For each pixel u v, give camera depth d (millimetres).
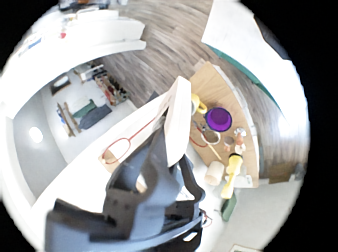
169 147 81
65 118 1536
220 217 586
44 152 812
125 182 62
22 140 371
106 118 2006
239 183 389
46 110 1363
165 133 86
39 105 1098
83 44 472
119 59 1478
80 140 1655
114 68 1806
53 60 344
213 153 491
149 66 1212
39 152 681
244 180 343
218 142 393
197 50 617
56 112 1504
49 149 1004
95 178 363
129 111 2270
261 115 470
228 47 120
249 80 415
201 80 297
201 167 618
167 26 550
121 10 469
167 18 449
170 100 119
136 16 545
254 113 543
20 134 348
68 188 287
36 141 692
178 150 82
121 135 469
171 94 128
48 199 196
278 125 287
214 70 228
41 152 731
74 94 1798
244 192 846
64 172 293
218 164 474
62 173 286
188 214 58
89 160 375
